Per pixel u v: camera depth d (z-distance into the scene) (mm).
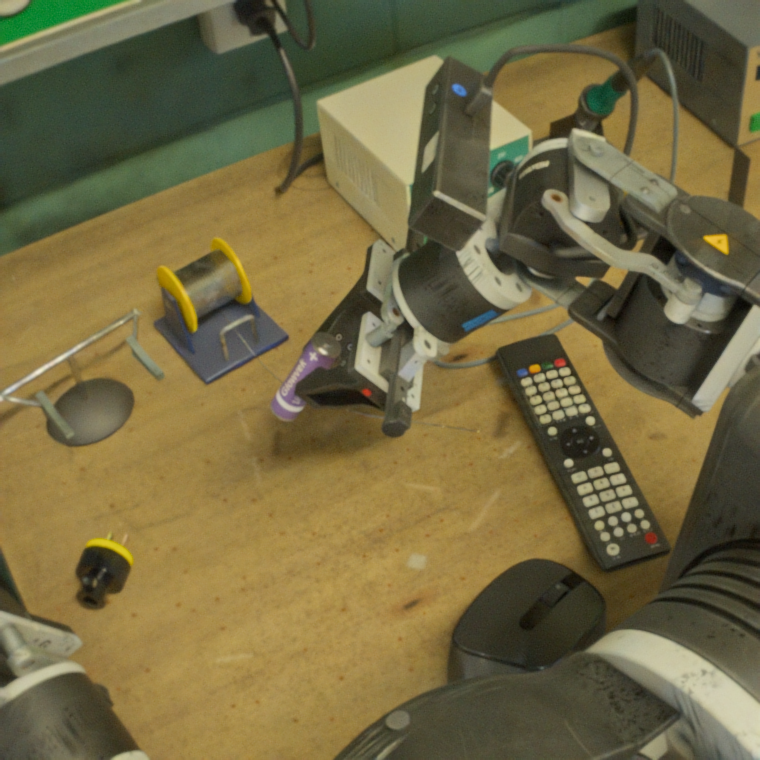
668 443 919
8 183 1060
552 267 645
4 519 897
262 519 888
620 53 1273
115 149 1097
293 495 902
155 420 956
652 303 616
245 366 990
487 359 978
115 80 1050
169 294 965
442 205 570
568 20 1276
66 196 1103
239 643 820
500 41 1248
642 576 843
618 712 276
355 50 1163
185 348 994
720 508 308
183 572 860
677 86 1194
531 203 620
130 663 812
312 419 950
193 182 1155
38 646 498
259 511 893
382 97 1069
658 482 896
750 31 1081
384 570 855
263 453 929
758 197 1106
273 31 992
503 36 1246
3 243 1099
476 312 665
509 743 263
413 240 744
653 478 898
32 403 880
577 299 662
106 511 899
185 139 1131
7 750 445
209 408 962
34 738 444
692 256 581
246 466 922
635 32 1300
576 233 594
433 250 666
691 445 917
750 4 1114
